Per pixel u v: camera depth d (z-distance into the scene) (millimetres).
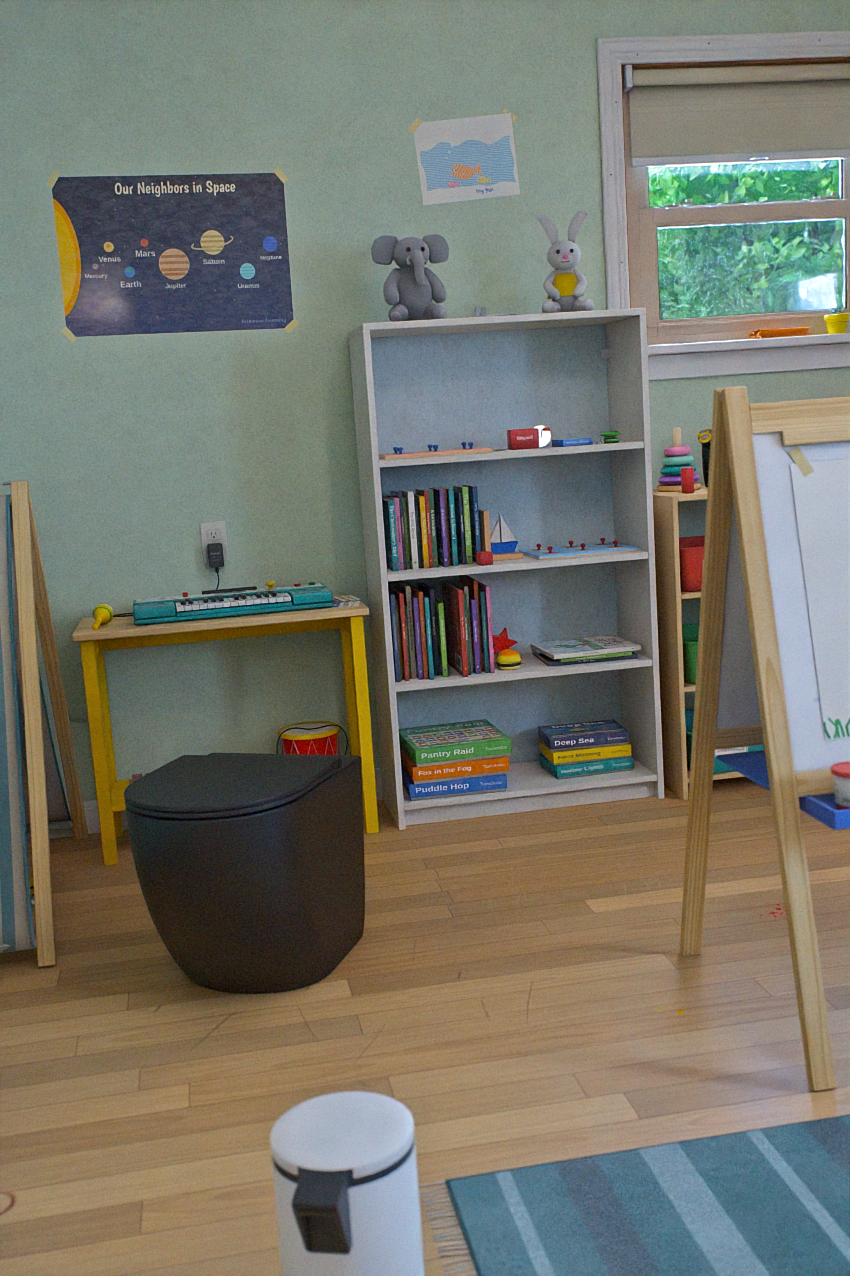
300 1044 2356
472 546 3623
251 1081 2235
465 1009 2449
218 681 3726
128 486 3602
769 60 3746
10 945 2775
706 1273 1662
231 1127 2092
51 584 3605
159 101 3473
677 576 3547
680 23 3686
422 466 3713
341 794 2652
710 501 2255
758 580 2135
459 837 3457
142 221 3508
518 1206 1825
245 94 3508
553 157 3677
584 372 3756
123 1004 2575
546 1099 2111
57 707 3428
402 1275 1514
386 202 3614
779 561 2150
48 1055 2384
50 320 3504
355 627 3450
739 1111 2039
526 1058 2249
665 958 2616
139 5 3430
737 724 2441
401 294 3443
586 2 3631
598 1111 2065
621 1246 1725
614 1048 2263
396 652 3526
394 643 3521
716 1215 1777
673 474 3683
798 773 2117
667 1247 1717
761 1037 2269
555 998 2470
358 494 3718
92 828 3710
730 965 2565
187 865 2391
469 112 3618
